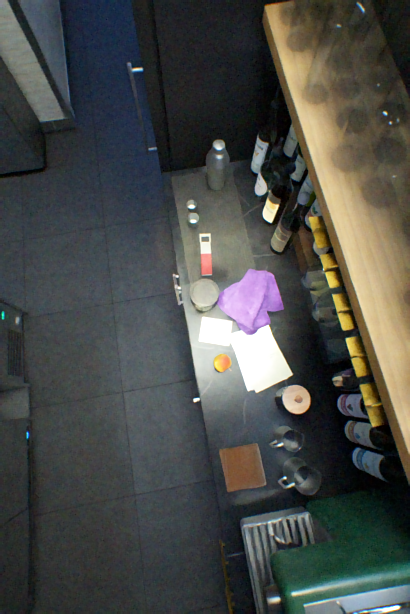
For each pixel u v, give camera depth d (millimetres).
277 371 1079
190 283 1161
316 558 620
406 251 619
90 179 2343
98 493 1785
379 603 542
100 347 2008
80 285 2119
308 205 1160
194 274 1167
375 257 615
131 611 1643
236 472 989
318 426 1033
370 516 750
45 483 1798
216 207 1246
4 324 1790
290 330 1118
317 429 1030
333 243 649
